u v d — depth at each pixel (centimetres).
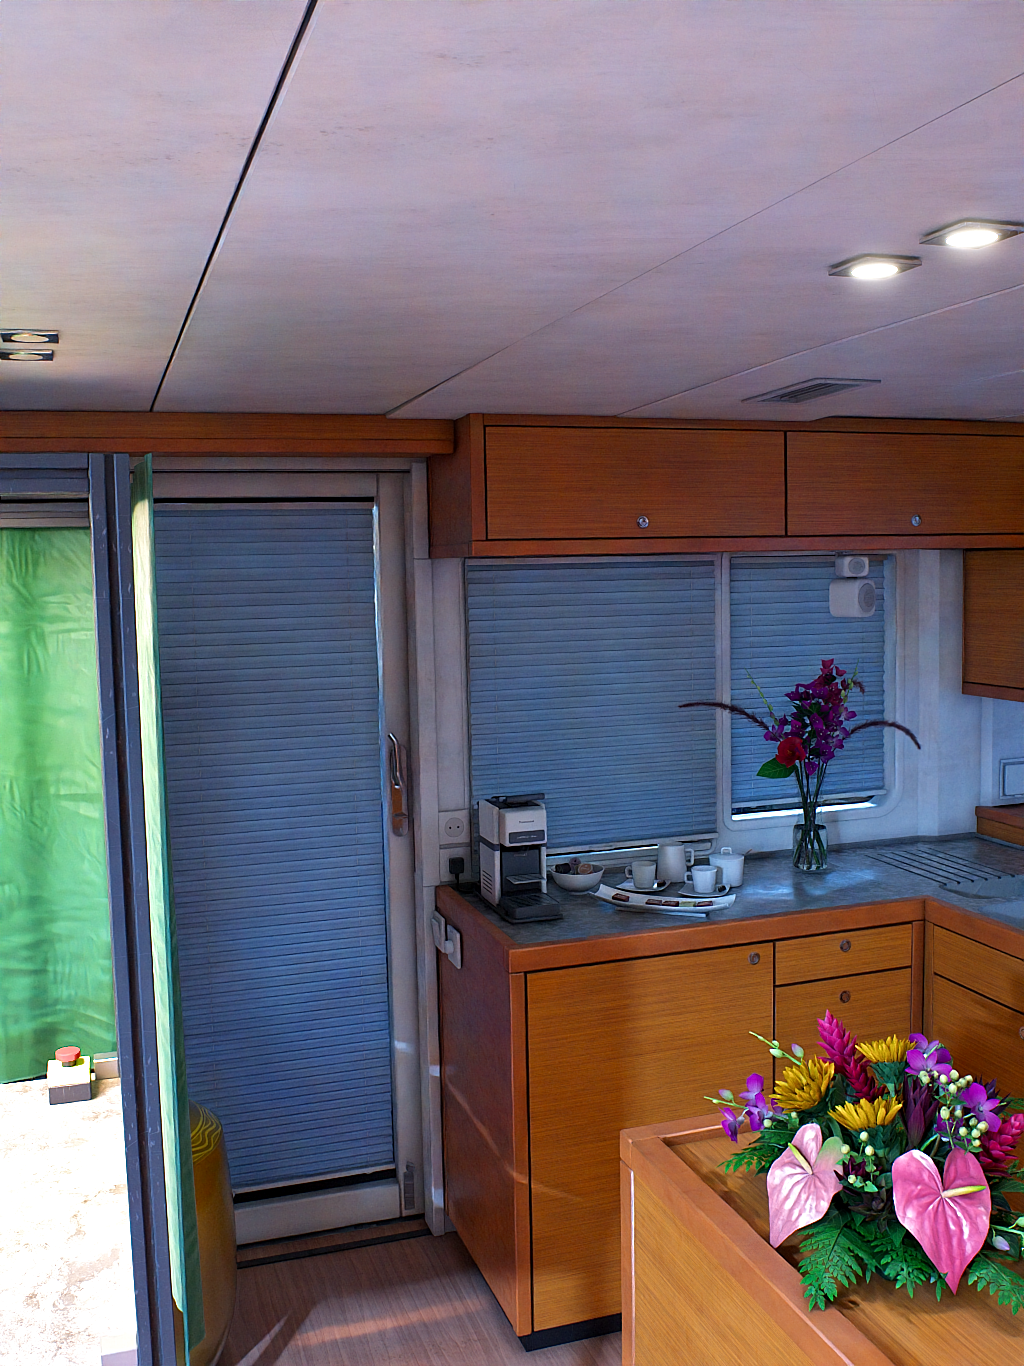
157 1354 138.6
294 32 80.8
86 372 215.1
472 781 322.8
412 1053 335.5
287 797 322.8
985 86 92.1
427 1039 325.3
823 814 357.9
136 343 189.5
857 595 326.8
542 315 176.1
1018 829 354.6
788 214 128.2
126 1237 167.8
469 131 100.6
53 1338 144.9
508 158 107.5
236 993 322.6
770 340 202.2
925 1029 301.0
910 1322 134.4
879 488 312.7
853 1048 163.1
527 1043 270.8
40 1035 223.4
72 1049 214.8
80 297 156.9
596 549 290.3
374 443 284.2
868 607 329.3
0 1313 150.0
